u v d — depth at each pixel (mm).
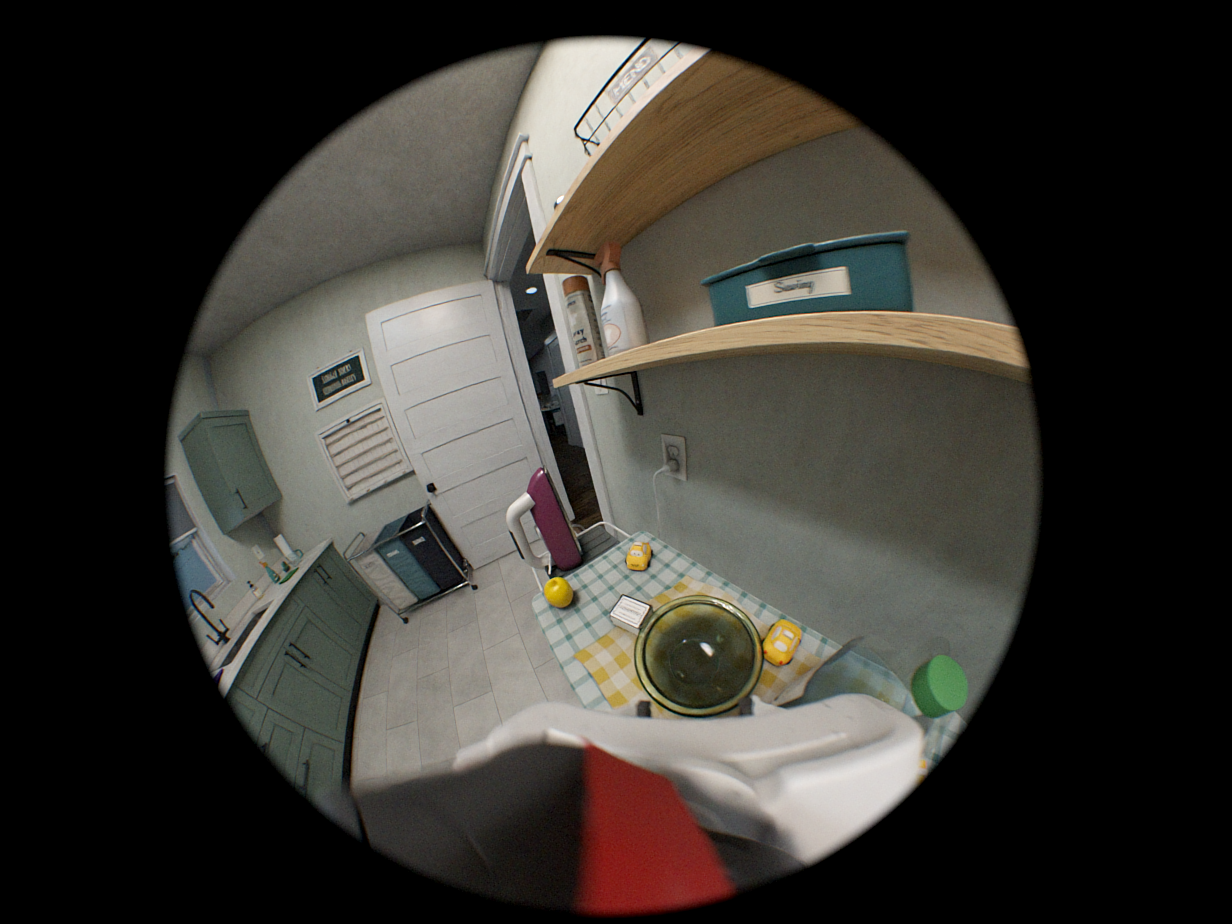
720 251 222
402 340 1016
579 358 458
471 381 1399
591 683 267
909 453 124
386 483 1305
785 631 218
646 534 592
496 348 1419
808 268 81
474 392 1444
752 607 317
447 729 548
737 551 476
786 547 351
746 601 333
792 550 340
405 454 1333
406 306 934
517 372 1607
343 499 1076
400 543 1159
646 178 148
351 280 639
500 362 1472
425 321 1063
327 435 897
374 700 554
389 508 1352
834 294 77
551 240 286
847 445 206
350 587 1049
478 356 1373
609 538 636
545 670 927
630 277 391
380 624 1159
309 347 614
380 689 642
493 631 1187
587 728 71
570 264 397
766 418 311
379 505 1293
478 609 1370
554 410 6306
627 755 51
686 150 88
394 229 541
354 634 830
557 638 356
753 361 287
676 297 338
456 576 1460
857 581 220
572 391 837
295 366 574
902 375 106
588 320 408
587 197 184
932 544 99
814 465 263
